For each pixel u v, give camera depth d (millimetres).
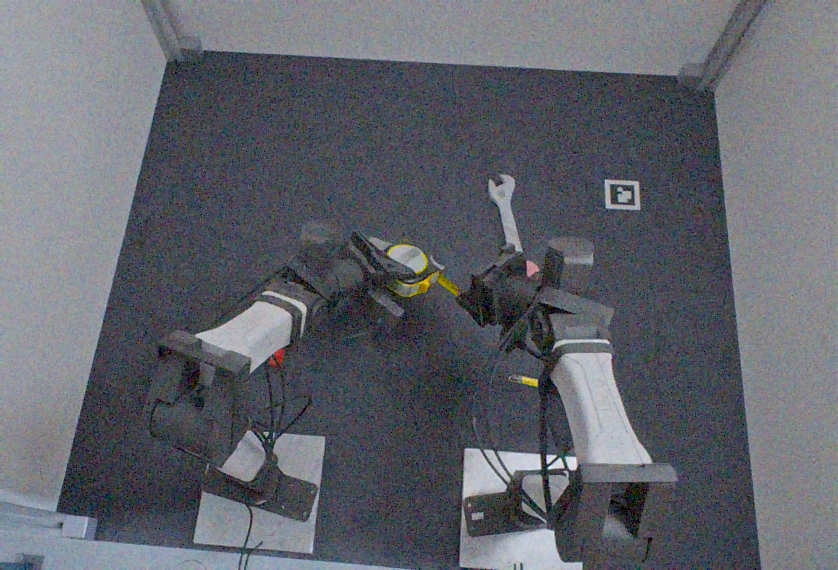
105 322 1091
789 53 977
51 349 941
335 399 1039
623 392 1034
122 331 1085
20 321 861
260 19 1196
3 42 782
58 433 979
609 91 1229
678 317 1075
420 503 983
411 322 1081
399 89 1240
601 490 538
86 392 1051
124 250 1136
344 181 1174
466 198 1158
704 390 1033
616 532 568
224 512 973
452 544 962
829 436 816
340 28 1199
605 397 604
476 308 847
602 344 652
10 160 813
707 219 1134
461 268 1112
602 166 1174
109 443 1022
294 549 954
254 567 1781
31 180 860
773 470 932
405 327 1078
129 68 1116
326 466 1004
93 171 1021
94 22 989
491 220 1142
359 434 1020
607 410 593
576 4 1107
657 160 1176
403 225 1142
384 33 1202
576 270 685
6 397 843
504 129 1205
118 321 1091
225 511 974
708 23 1120
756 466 977
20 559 1791
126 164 1134
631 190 1156
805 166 914
